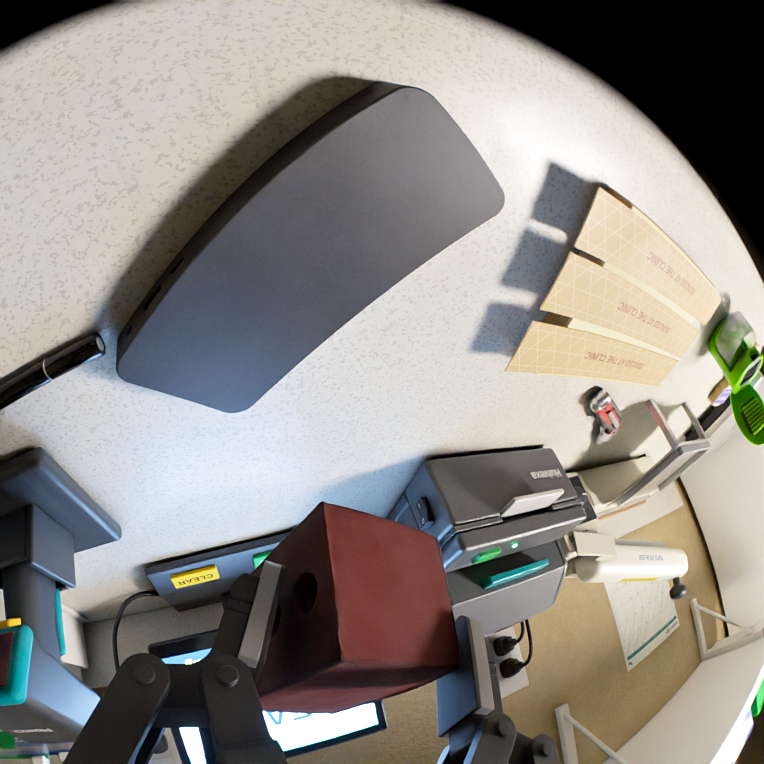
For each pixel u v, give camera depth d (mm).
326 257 135
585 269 137
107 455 250
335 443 308
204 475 305
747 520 464
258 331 167
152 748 91
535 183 104
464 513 332
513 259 157
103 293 143
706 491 628
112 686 82
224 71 56
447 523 334
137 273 140
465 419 313
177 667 96
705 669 490
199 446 271
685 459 360
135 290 148
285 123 85
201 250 121
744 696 249
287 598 133
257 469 316
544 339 196
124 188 98
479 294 184
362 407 273
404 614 118
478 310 197
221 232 115
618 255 119
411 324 204
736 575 523
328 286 150
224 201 116
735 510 513
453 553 333
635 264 122
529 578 379
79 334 159
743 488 466
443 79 56
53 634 243
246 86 65
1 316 130
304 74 61
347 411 273
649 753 393
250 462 305
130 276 140
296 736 447
